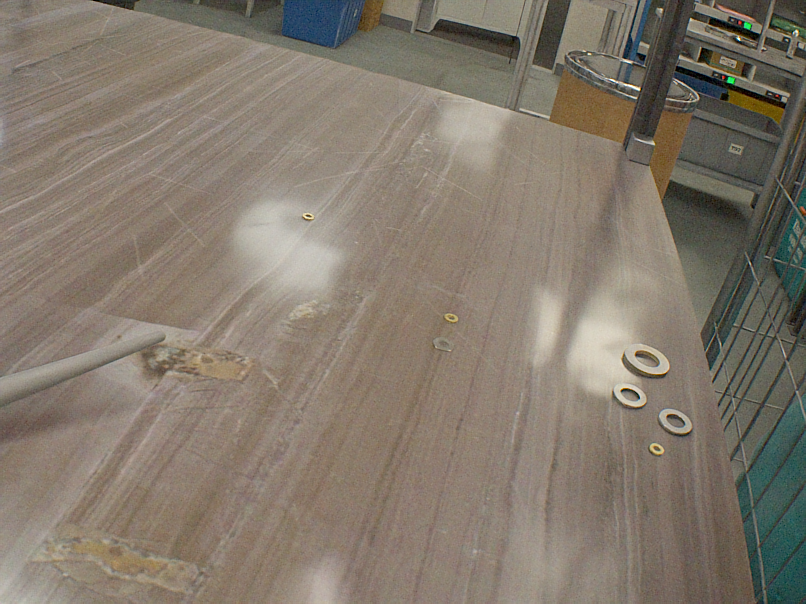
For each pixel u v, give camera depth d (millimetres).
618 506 441
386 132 1011
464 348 587
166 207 705
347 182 839
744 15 3954
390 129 1025
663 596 369
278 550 374
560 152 1081
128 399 460
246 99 1024
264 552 371
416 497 430
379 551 386
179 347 521
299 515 401
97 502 377
